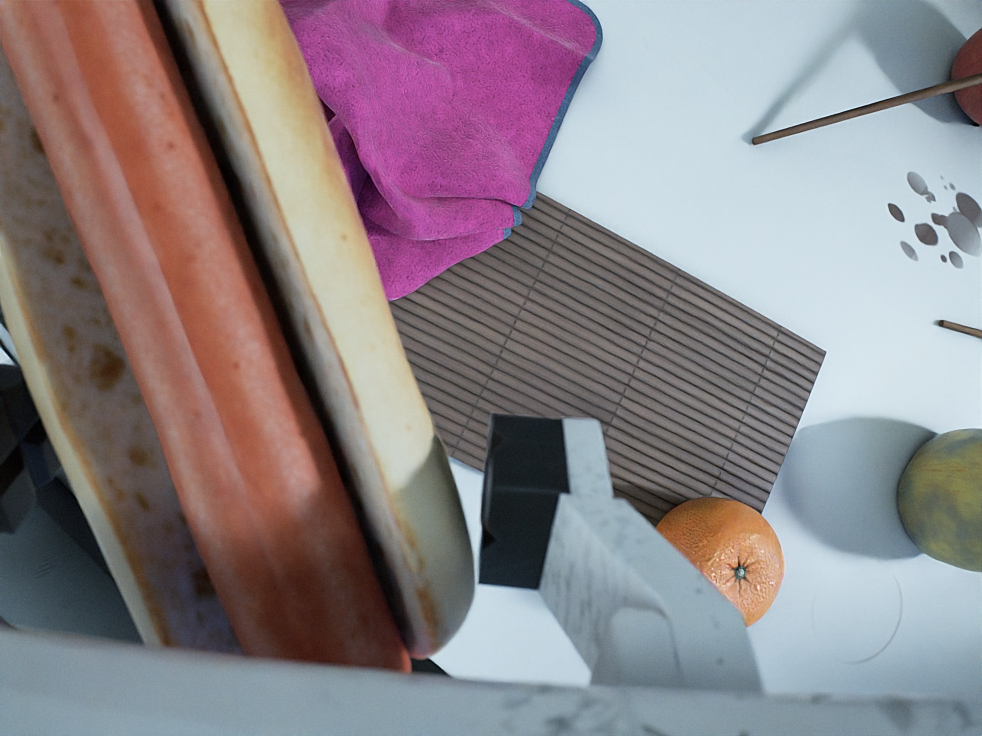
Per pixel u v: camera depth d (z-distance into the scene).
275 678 0.052
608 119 0.362
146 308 0.079
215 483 0.080
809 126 0.363
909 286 0.385
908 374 0.381
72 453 0.085
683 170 0.367
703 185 0.368
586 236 0.351
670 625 0.068
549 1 0.358
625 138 0.363
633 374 0.350
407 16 0.340
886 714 0.053
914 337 0.383
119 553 0.085
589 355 0.347
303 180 0.085
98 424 0.088
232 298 0.082
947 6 0.404
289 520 0.081
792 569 0.363
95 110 0.076
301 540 0.081
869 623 0.368
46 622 0.754
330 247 0.086
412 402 0.090
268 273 0.097
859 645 0.367
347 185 0.095
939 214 0.392
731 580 0.301
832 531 0.368
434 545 0.086
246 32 0.082
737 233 0.369
